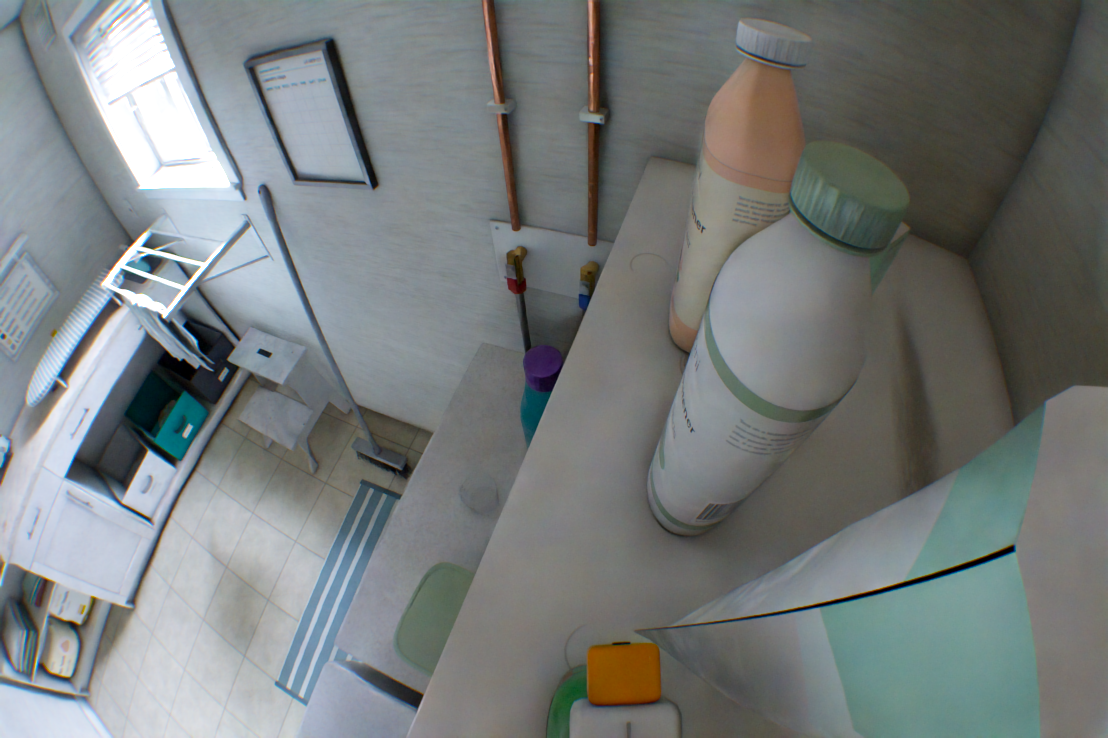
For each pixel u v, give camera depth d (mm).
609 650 85
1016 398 330
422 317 1169
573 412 368
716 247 287
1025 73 228
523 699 248
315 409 1783
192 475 1841
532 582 294
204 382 1855
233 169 873
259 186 899
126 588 1347
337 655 1409
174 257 1024
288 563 1618
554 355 644
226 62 607
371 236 954
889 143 416
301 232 1031
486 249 870
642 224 496
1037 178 289
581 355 398
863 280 125
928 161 403
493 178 715
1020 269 340
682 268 340
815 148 114
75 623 1183
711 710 235
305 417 1731
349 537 1687
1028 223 319
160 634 1354
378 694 587
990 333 394
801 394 138
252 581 1561
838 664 52
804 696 61
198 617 1436
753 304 143
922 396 355
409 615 581
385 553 727
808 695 59
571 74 519
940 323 405
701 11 390
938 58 295
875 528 64
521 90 561
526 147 643
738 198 249
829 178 104
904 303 422
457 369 1345
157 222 1176
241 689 1278
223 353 1952
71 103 774
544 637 272
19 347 997
